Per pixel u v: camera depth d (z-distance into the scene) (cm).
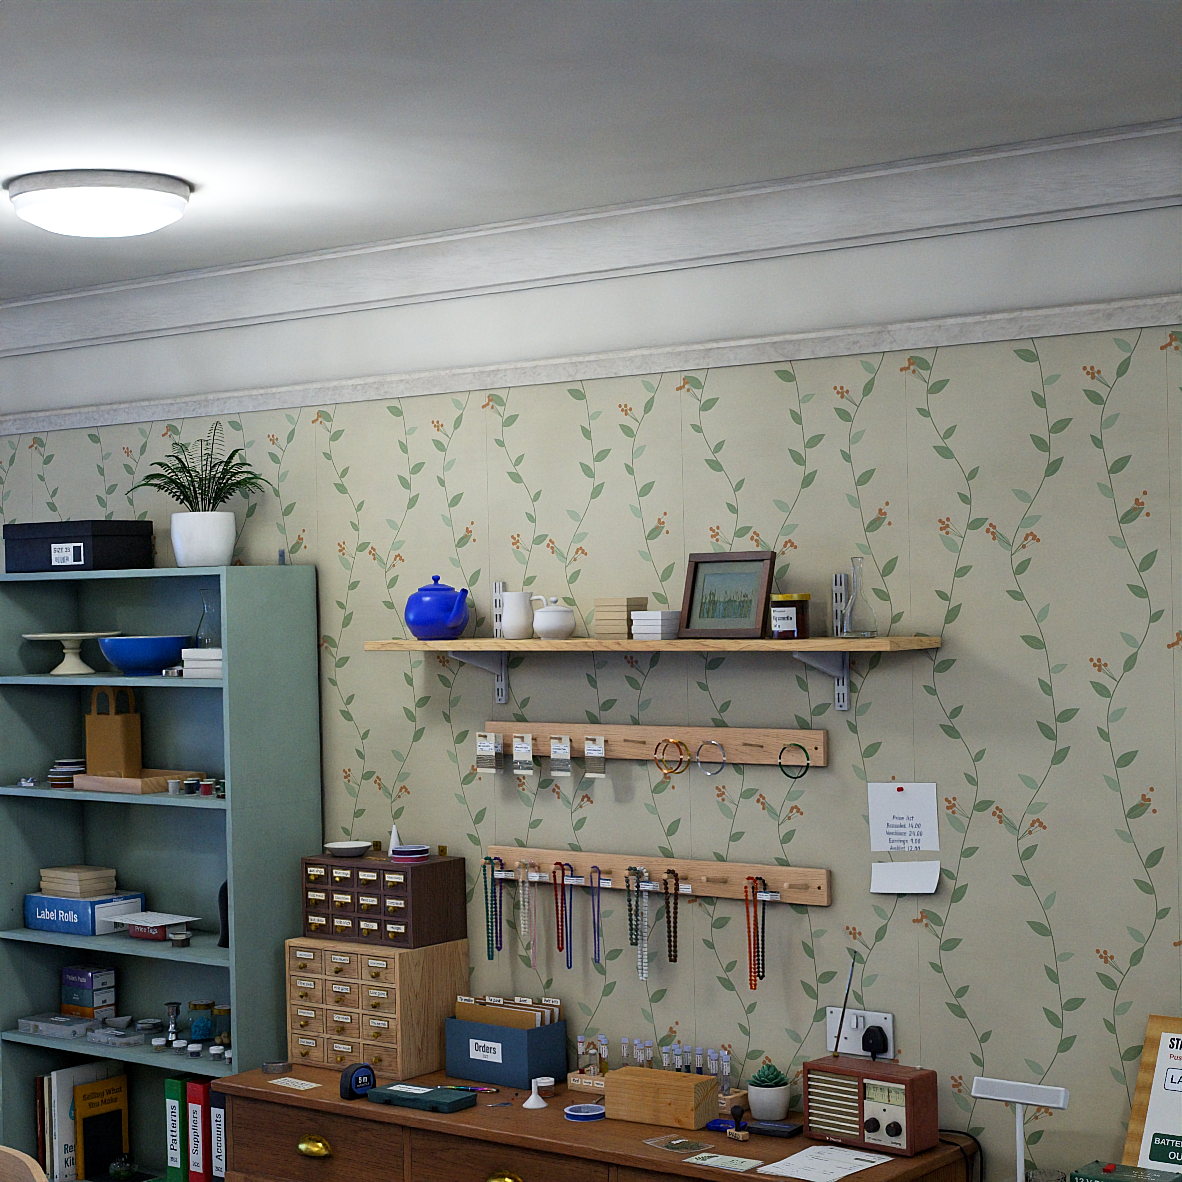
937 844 417.3
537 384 475.4
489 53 316.6
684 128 372.6
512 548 480.4
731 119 366.2
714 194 432.1
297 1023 491.2
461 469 489.0
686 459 451.6
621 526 462.1
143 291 541.2
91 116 352.0
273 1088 467.6
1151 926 391.3
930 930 418.6
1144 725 391.6
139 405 551.2
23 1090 549.8
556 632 453.3
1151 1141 376.1
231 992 493.5
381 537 504.1
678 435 452.8
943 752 416.3
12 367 585.3
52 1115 544.0
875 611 424.9
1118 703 394.5
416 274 492.6
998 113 366.0
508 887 482.5
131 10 288.3
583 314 467.5
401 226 467.4
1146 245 390.0
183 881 543.3
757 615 424.6
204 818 538.3
